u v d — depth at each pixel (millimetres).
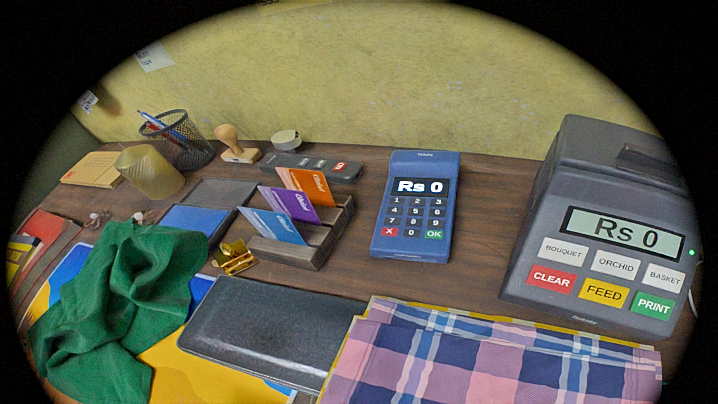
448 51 276
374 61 311
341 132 437
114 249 369
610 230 218
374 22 264
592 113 286
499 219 325
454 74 300
